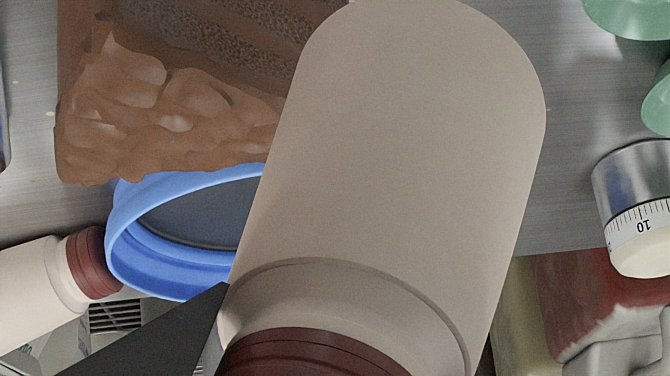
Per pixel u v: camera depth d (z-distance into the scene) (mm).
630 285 651
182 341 131
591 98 373
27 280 474
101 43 223
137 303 1259
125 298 608
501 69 171
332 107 165
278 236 148
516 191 163
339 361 130
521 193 166
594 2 274
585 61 343
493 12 312
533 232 532
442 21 173
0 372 866
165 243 500
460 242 144
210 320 139
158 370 122
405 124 155
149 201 388
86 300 481
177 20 235
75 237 476
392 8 179
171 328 133
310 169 155
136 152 270
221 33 246
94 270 466
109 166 276
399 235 140
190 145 269
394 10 178
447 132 155
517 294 894
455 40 170
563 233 536
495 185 156
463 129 157
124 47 221
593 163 439
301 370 129
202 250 517
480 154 156
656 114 354
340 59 175
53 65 339
